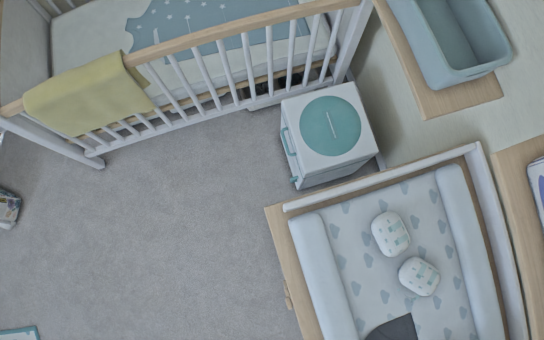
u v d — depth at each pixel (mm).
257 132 1914
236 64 1440
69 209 1848
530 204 530
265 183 1869
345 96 1421
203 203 1854
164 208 1850
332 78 1699
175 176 1877
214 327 1747
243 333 1741
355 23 1203
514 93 734
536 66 633
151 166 1887
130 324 1745
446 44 788
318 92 1424
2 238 1817
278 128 1917
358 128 1395
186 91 1437
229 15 1470
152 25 1466
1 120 1027
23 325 1729
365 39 1553
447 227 914
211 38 1063
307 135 1390
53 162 1893
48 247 1811
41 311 1747
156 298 1771
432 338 863
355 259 903
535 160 511
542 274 509
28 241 1816
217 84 1461
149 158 1894
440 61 663
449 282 888
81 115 1188
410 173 965
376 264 900
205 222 1837
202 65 1212
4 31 1116
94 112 1221
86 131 1332
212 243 1820
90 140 1913
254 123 1922
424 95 772
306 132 1392
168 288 1780
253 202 1854
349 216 921
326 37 1459
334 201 954
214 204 1853
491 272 867
